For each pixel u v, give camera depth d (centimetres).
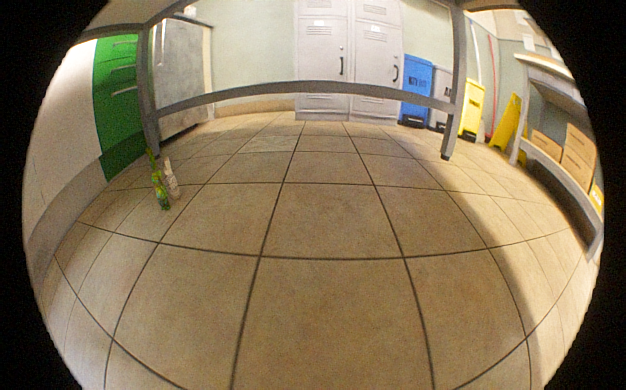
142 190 40.1
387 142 68.1
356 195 36.5
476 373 8.5
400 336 15.2
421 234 27.6
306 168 46.1
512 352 7.6
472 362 10.0
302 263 23.7
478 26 51.6
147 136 54.1
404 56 76.1
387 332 15.9
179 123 86.1
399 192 37.8
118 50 20.8
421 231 28.1
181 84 76.7
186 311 16.6
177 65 66.0
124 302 14.6
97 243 21.7
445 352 12.4
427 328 15.4
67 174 18.7
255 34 93.2
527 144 54.9
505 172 59.8
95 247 20.6
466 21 54.7
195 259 23.1
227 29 86.6
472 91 78.8
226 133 82.7
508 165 73.6
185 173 46.7
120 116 42.5
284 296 19.8
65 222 20.1
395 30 59.7
